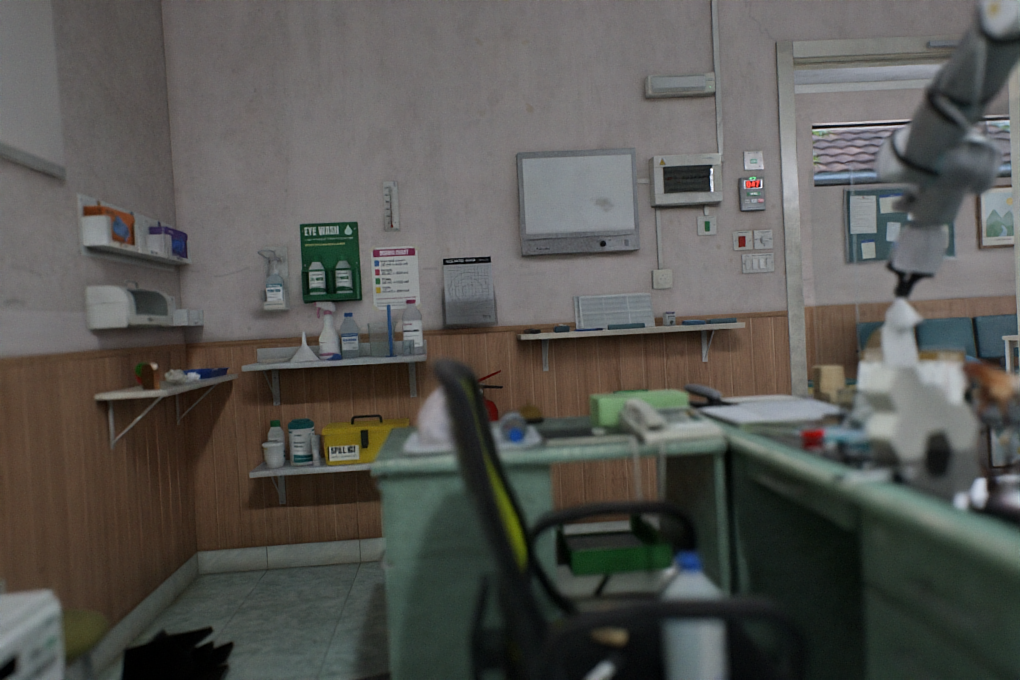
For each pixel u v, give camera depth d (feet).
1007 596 3.052
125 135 9.485
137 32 10.070
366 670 7.727
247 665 8.007
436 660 5.735
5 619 4.359
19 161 6.937
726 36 11.520
